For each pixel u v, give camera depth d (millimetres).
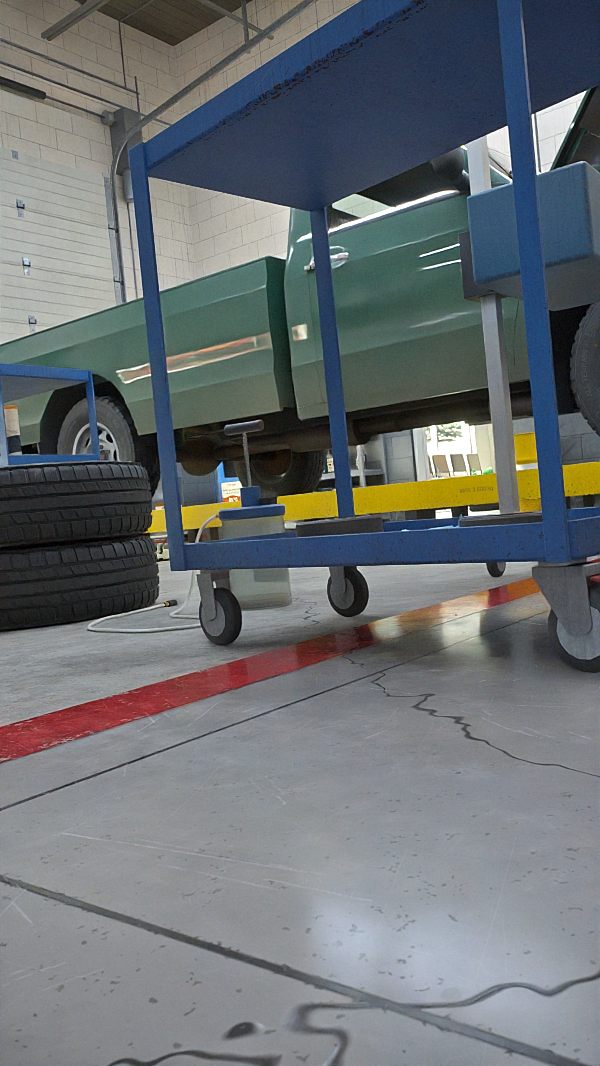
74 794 752
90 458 3589
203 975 434
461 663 1168
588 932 440
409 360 3967
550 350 986
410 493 3885
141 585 2279
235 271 4606
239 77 9304
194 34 9646
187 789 736
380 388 4091
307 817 642
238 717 980
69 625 2112
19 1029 402
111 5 8966
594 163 3856
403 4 1094
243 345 4563
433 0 1077
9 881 576
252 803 684
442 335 3844
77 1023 402
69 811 708
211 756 830
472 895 492
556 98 1384
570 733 792
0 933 501
